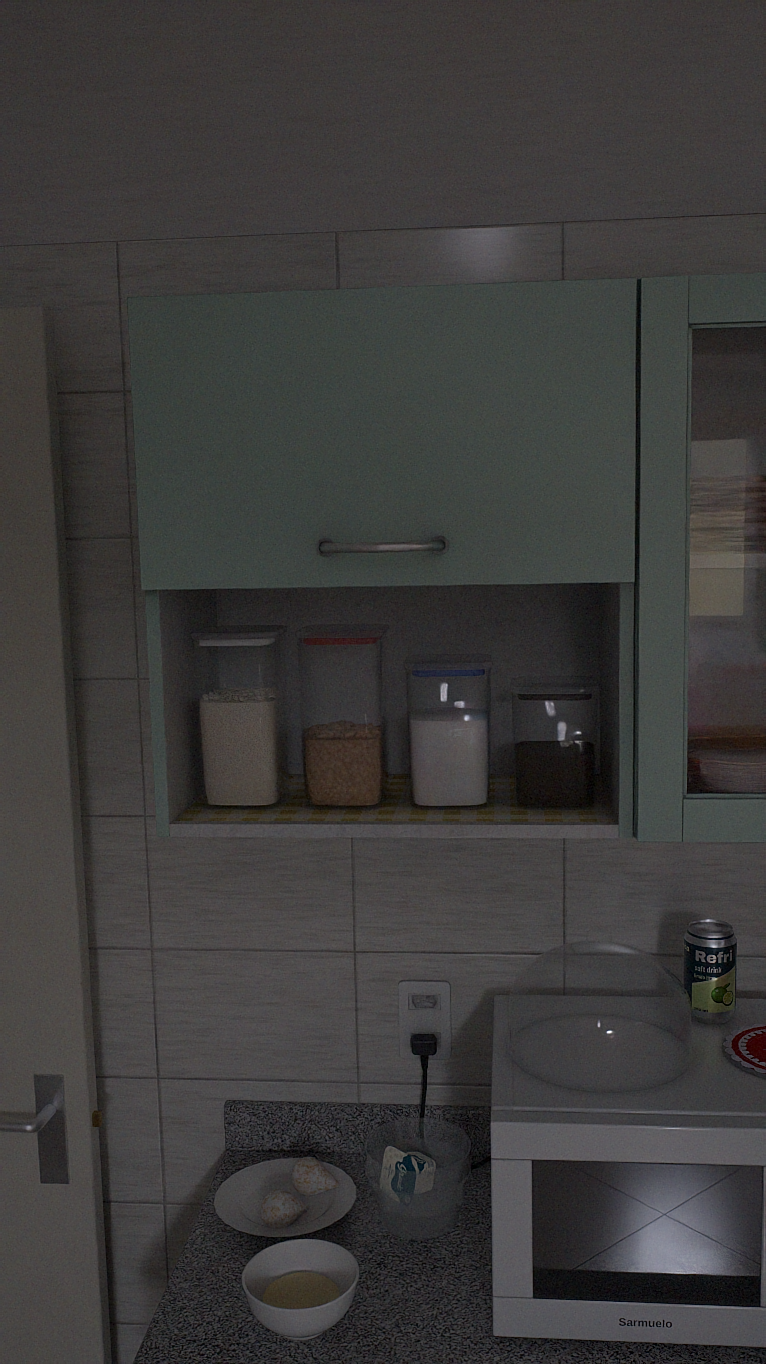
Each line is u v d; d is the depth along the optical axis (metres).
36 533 1.581
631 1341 1.346
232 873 1.765
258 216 1.637
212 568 1.382
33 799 1.631
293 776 1.698
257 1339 1.386
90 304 1.672
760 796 1.364
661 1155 1.313
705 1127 1.306
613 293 1.302
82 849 1.662
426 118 1.601
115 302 1.669
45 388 1.553
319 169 1.622
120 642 1.733
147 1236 1.856
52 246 1.666
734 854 1.694
